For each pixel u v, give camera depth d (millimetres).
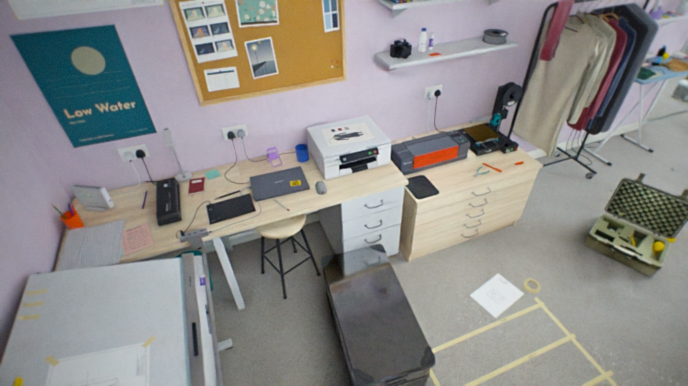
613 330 2303
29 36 1674
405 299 2084
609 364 2143
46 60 1749
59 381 1232
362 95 2529
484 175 2502
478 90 2905
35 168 1893
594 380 2075
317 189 2179
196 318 1519
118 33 1797
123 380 1279
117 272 1617
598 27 2492
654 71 3150
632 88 3664
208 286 1652
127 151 2140
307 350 2224
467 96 2898
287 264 2722
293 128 2477
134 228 1979
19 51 1692
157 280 1631
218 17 1908
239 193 2197
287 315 2404
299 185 2209
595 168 3579
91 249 1869
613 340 2254
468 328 2322
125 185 2267
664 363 2145
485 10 2500
